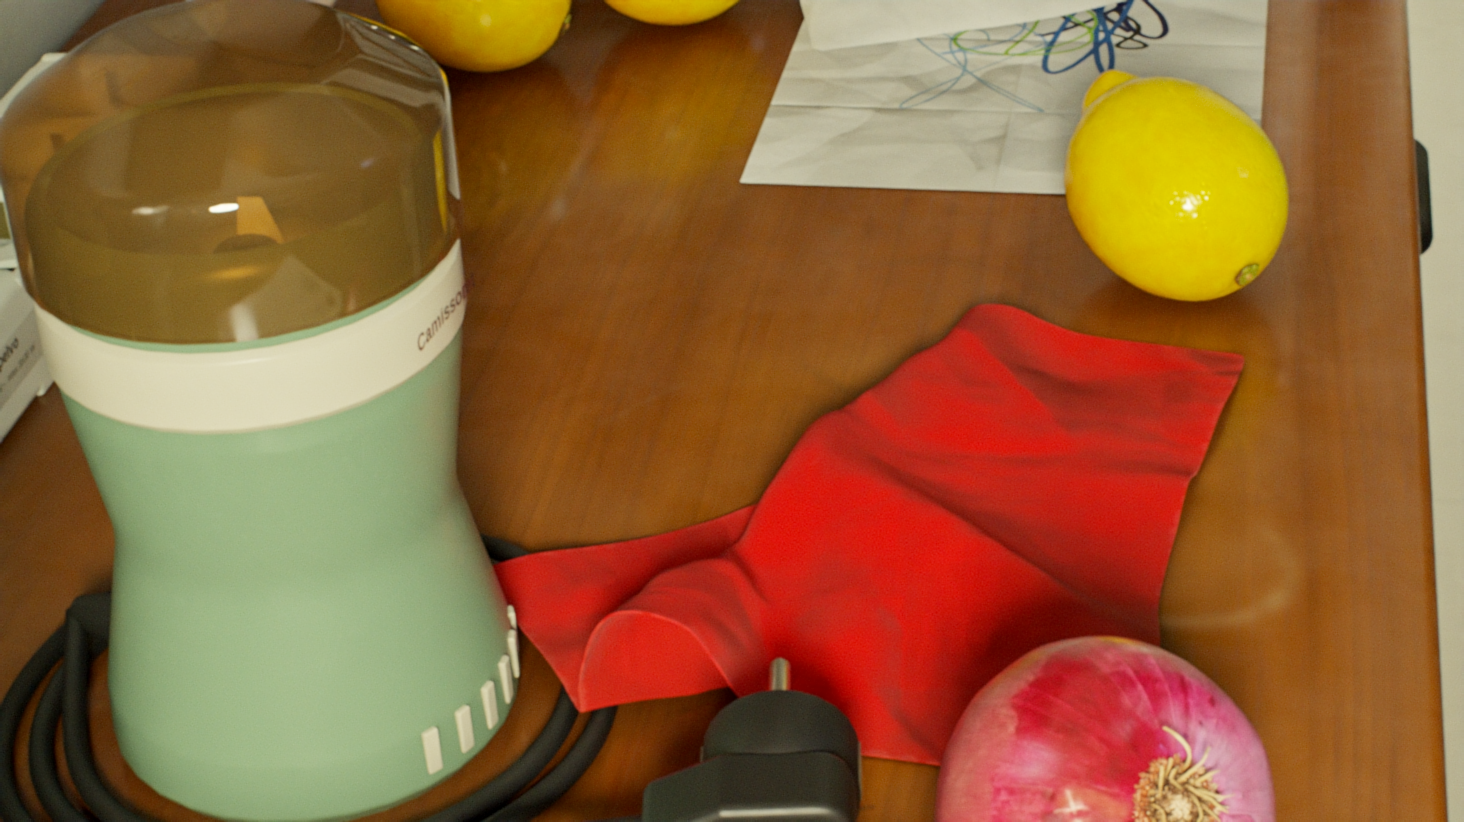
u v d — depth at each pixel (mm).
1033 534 737
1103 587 717
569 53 1024
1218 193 809
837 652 693
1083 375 803
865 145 945
